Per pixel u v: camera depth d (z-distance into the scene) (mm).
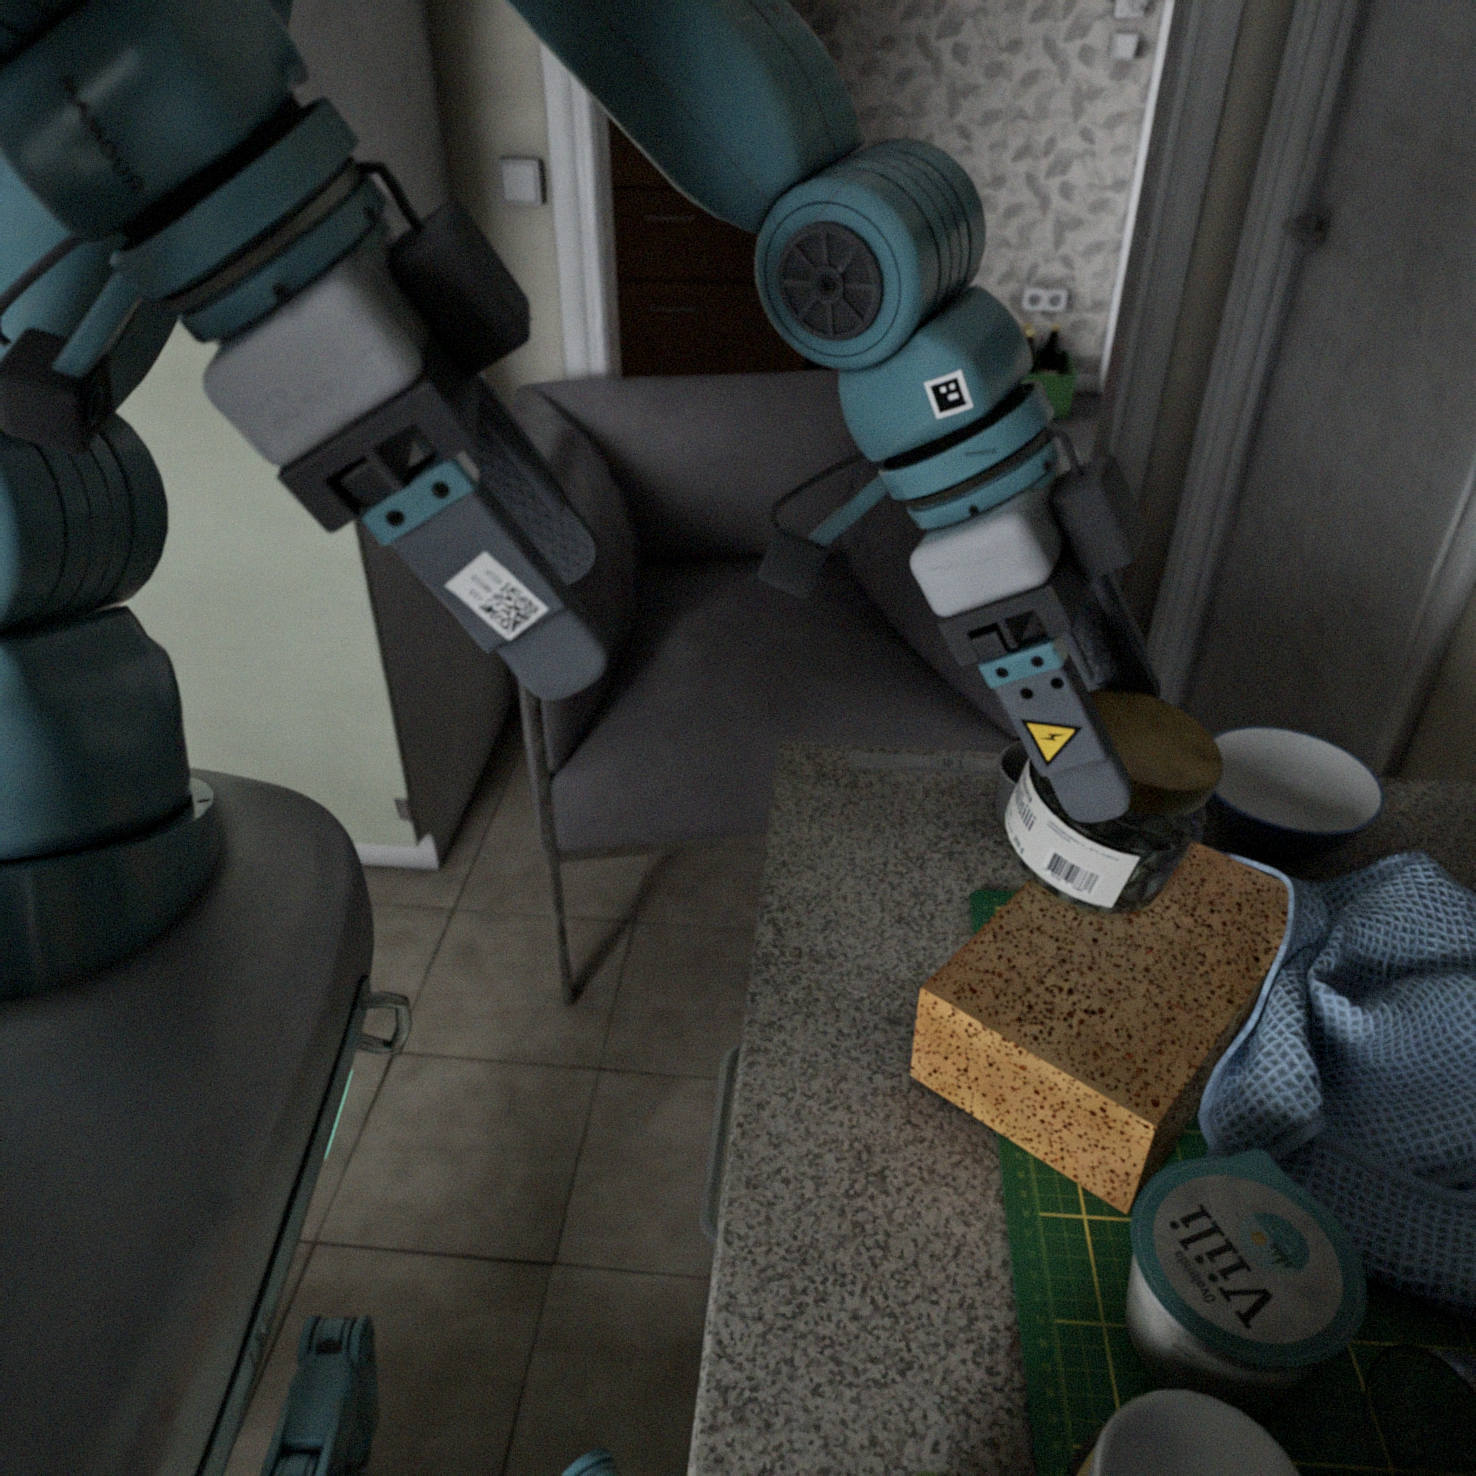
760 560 1985
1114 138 3597
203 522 1663
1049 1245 539
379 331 295
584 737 1643
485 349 332
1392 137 1497
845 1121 596
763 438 1942
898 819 786
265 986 534
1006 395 447
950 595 462
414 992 1858
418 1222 1543
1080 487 455
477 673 2238
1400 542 1409
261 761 1900
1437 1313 515
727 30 410
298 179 292
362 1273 1488
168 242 289
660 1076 1733
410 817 1933
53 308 465
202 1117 477
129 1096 480
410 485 322
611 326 2074
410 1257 1505
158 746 555
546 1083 1721
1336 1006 575
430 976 1886
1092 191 3685
